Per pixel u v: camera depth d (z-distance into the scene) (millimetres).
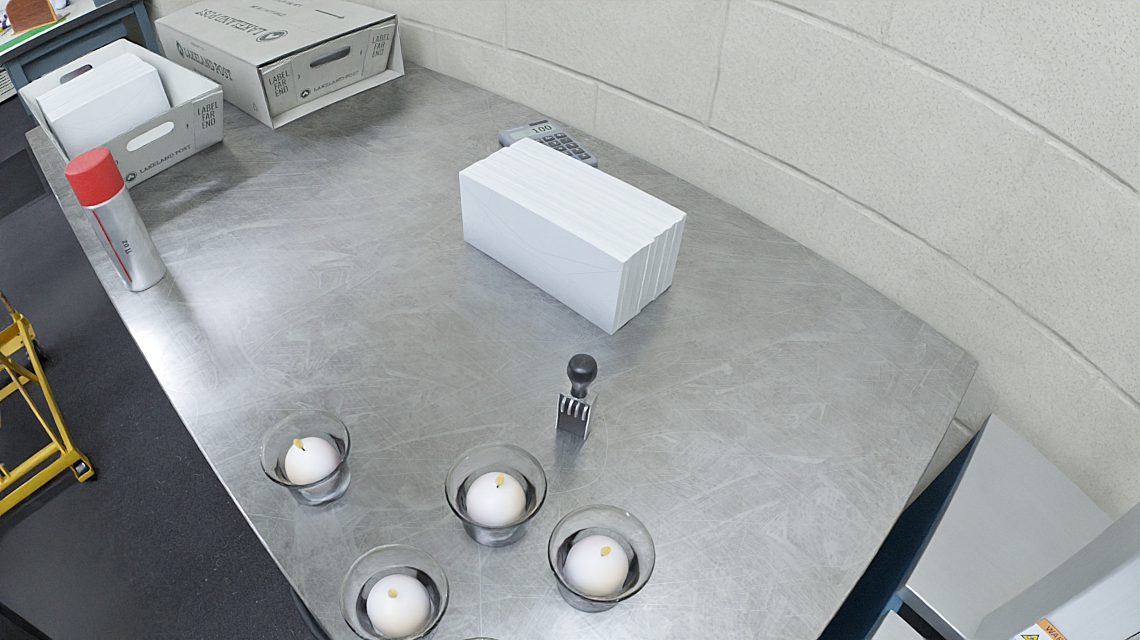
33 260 2367
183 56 1274
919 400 561
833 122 608
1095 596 249
